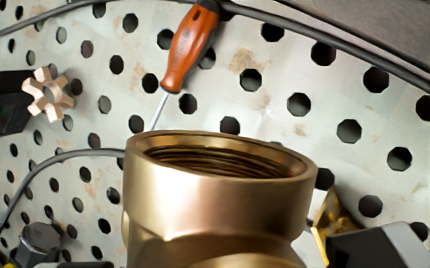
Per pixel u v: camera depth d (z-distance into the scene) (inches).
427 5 7.93
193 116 11.39
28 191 20.63
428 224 8.89
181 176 2.23
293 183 2.35
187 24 9.79
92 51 17.37
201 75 11.01
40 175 15.32
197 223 2.25
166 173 2.27
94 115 13.19
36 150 15.13
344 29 9.51
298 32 9.29
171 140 3.40
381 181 9.29
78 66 13.12
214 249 2.06
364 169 9.44
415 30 8.20
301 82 9.77
